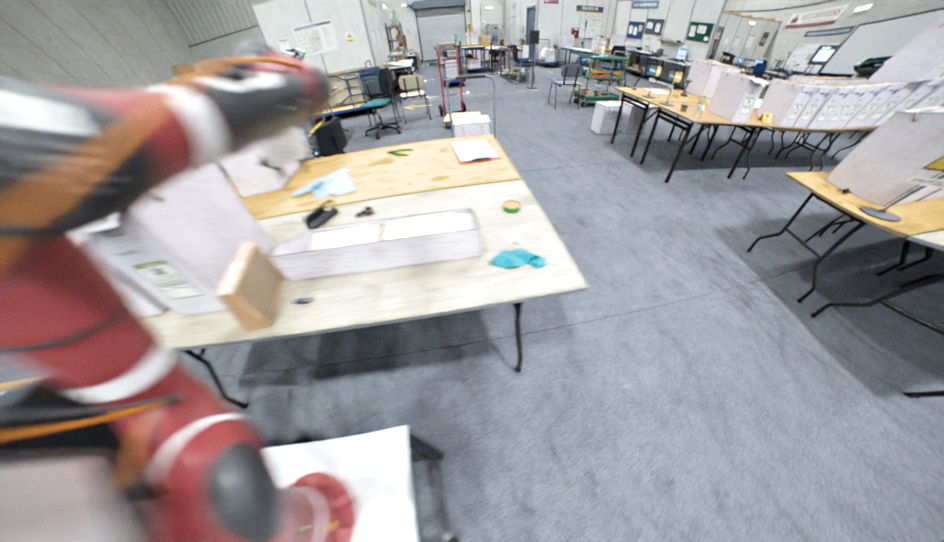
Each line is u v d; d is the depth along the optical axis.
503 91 5.988
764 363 1.197
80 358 0.211
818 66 7.732
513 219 0.990
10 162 0.107
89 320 0.213
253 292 0.667
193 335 0.689
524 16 9.479
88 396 0.232
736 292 1.554
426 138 3.834
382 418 1.197
